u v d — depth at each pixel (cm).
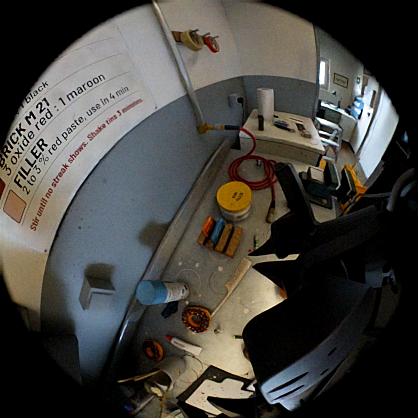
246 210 42.6
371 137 65.1
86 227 19.1
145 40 9.1
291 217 7.6
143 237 35.9
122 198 26.7
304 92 50.4
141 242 35.6
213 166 58.4
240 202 41.0
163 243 41.5
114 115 16.7
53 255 11.5
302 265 6.2
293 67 37.0
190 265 43.9
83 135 13.0
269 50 33.1
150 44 11.1
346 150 144.9
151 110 23.9
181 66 21.0
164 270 44.8
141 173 29.7
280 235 8.4
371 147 73.1
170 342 29.5
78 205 16.7
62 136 9.2
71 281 15.1
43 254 9.2
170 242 44.4
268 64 45.0
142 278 38.3
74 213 16.1
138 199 31.2
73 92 6.5
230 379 16.8
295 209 8.8
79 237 17.7
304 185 42.9
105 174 20.9
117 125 18.5
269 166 55.5
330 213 36.9
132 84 15.8
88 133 13.7
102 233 23.2
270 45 28.5
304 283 7.9
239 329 28.5
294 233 7.6
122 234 28.7
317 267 5.8
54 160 9.4
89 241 20.1
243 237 44.1
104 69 8.3
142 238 35.6
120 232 28.1
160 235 43.0
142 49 11.0
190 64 25.3
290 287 8.3
